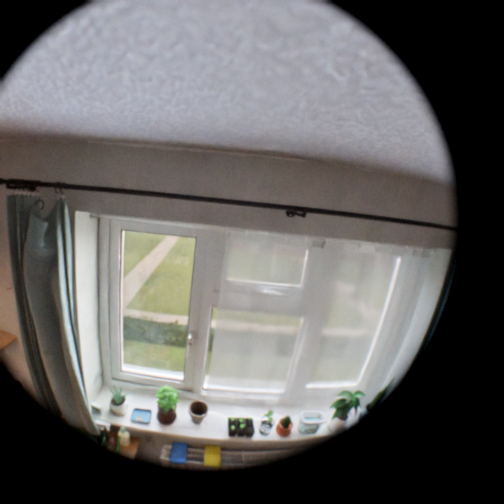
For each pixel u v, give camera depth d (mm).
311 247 1020
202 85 313
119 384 1259
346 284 1034
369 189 843
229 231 1003
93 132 697
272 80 275
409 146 442
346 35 163
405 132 365
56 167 878
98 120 546
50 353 814
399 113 294
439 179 733
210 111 424
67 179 883
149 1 152
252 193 864
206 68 263
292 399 1116
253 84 293
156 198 881
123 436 971
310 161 838
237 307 1170
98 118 527
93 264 1093
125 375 1267
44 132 719
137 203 887
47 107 442
